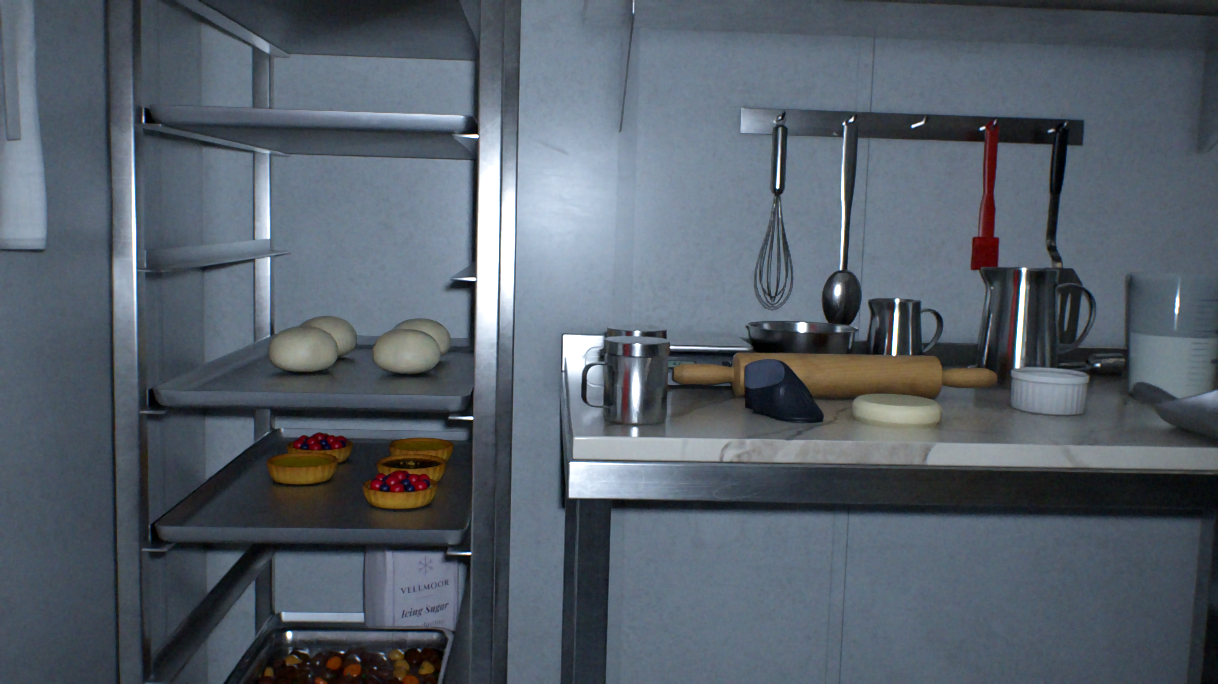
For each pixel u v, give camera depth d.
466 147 1.287
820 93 1.740
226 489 1.376
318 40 1.478
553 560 1.799
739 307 1.770
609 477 1.123
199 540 1.158
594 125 1.726
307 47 1.546
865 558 1.828
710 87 1.729
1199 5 1.474
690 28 1.700
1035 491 1.149
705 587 1.818
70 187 1.232
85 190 1.272
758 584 1.823
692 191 1.745
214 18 1.309
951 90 1.750
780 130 1.685
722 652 1.832
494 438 1.144
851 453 1.138
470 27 1.336
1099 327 1.806
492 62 1.102
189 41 1.623
